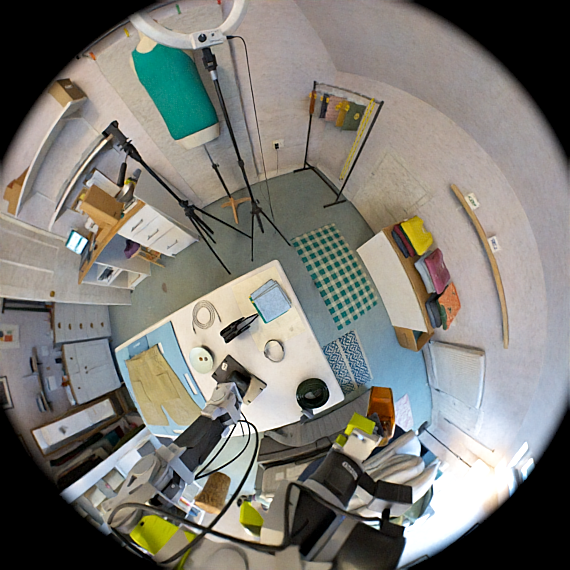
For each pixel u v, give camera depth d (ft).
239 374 1.073
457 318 1.839
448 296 1.653
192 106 0.788
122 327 3.419
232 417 0.594
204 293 3.707
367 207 3.700
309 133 2.931
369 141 2.104
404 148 1.495
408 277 2.275
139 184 1.474
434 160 1.103
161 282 3.789
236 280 1.299
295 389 1.091
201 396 1.034
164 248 3.207
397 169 1.992
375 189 2.988
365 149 2.389
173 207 2.612
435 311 1.811
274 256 3.895
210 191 3.717
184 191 3.279
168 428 0.878
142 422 2.163
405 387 2.984
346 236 4.019
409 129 1.079
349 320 3.526
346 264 3.833
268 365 1.143
